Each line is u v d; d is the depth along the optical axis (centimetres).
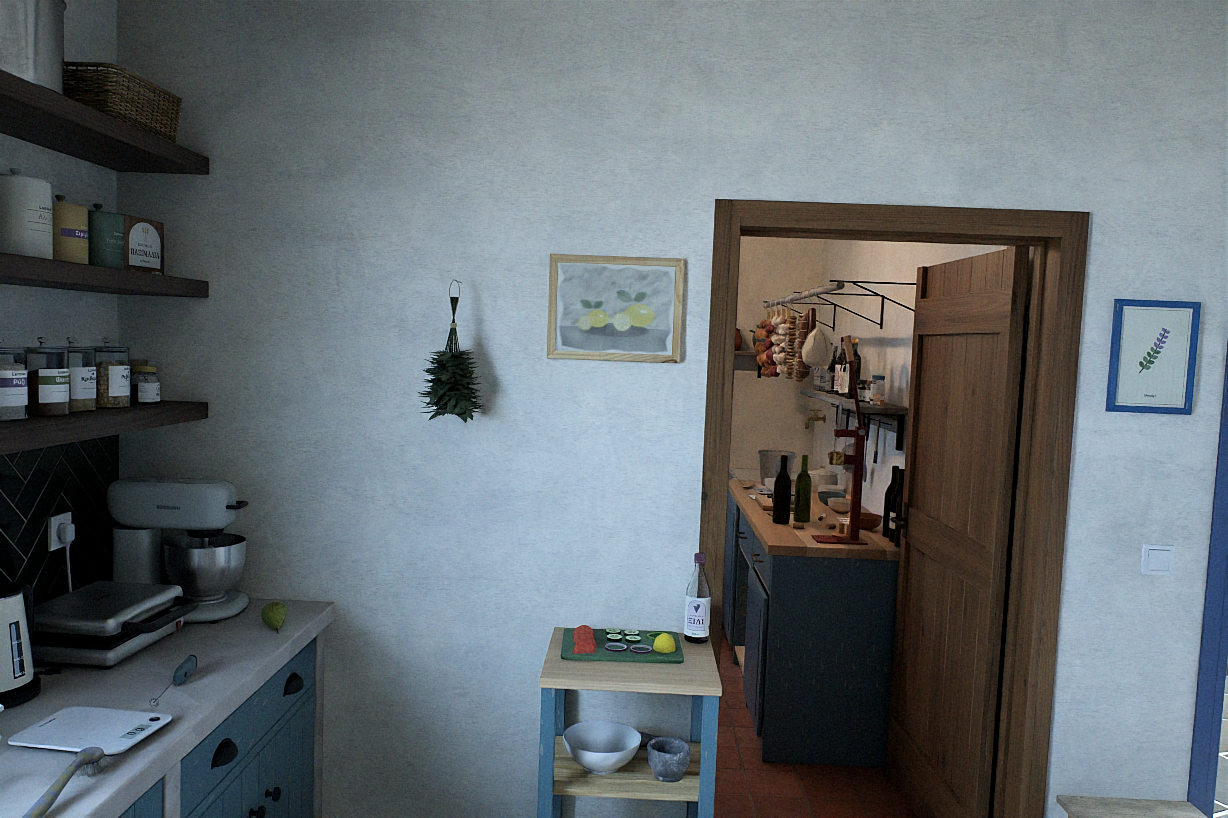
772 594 371.6
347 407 259.4
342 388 259.0
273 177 255.2
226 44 252.8
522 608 262.4
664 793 227.9
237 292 257.8
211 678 202.4
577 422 258.0
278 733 232.6
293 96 253.4
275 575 263.6
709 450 256.3
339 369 258.7
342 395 259.2
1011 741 268.5
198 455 261.6
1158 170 248.6
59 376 204.4
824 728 375.1
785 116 250.2
